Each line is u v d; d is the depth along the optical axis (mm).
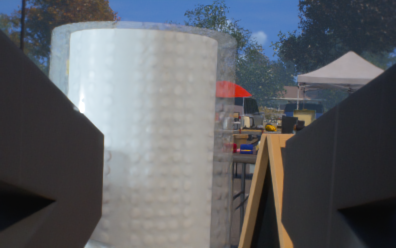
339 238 53
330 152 56
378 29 41597
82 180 62
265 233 2388
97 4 45508
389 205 50
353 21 42586
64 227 56
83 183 62
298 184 65
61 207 55
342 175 53
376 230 51
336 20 42763
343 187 52
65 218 56
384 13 42300
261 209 2335
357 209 54
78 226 61
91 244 315
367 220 52
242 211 3942
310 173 61
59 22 45102
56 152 52
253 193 2269
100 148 69
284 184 71
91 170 65
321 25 44725
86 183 63
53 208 53
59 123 53
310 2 42958
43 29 47868
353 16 42711
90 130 64
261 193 2311
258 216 2335
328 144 56
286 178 70
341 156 53
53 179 52
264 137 2229
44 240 51
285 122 3665
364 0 42976
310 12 45071
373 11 42038
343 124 53
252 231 2322
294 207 67
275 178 2179
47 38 46303
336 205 54
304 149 64
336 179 54
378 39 45073
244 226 2302
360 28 42240
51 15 46413
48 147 50
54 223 53
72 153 57
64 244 57
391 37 40410
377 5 42830
